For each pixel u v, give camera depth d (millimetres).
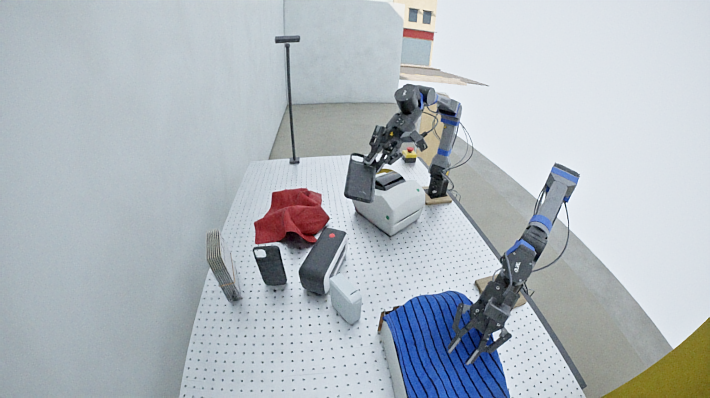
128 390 362
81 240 355
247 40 1905
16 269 163
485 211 2300
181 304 780
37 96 212
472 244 890
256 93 2396
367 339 581
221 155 1417
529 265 383
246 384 447
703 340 203
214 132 1299
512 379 459
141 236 608
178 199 876
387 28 4953
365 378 491
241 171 1852
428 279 753
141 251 597
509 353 522
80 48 303
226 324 574
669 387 245
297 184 1201
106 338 361
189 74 937
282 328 590
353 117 4732
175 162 861
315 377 486
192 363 459
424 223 990
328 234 772
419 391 395
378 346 564
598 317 1204
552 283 1524
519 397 415
